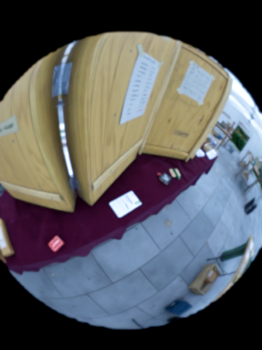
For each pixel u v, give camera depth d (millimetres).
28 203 369
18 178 231
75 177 342
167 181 579
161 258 992
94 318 358
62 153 249
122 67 134
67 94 142
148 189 548
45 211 378
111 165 393
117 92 183
